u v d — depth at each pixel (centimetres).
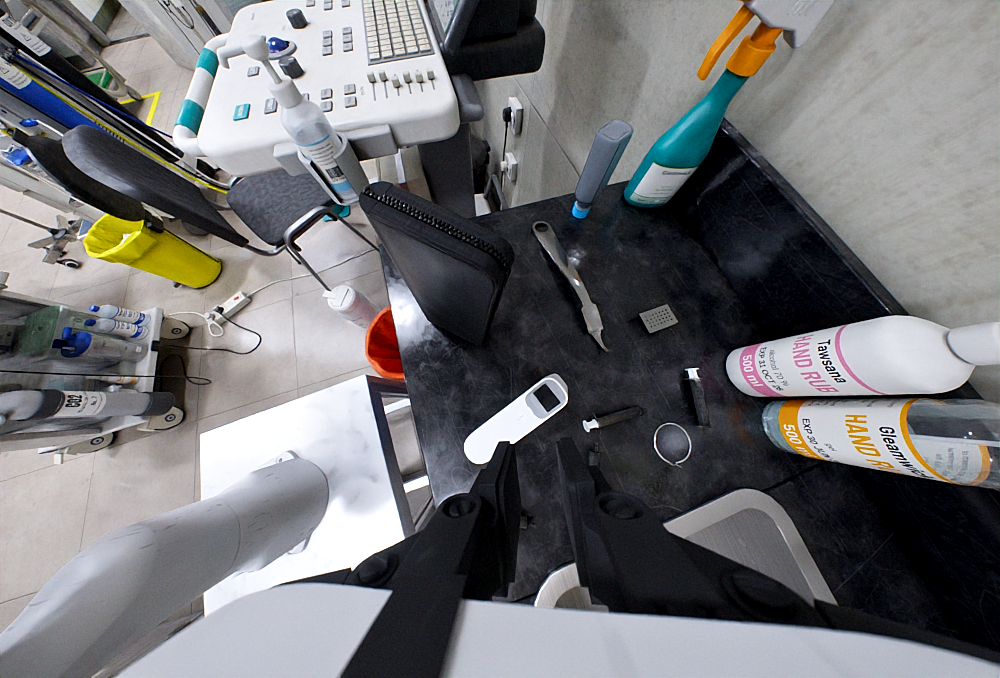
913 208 17.6
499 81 85.2
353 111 31.5
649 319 29.1
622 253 33.5
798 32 18.0
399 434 106.2
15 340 81.1
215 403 110.9
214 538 23.5
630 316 30.5
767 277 27.3
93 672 15.4
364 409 43.6
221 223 72.1
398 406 96.7
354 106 31.8
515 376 28.4
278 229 83.5
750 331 29.7
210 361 117.6
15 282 135.4
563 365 28.7
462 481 25.0
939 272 17.3
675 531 22.8
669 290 31.6
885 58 16.7
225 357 118.1
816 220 22.4
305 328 122.5
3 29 79.7
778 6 16.6
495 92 91.9
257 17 41.8
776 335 28.1
